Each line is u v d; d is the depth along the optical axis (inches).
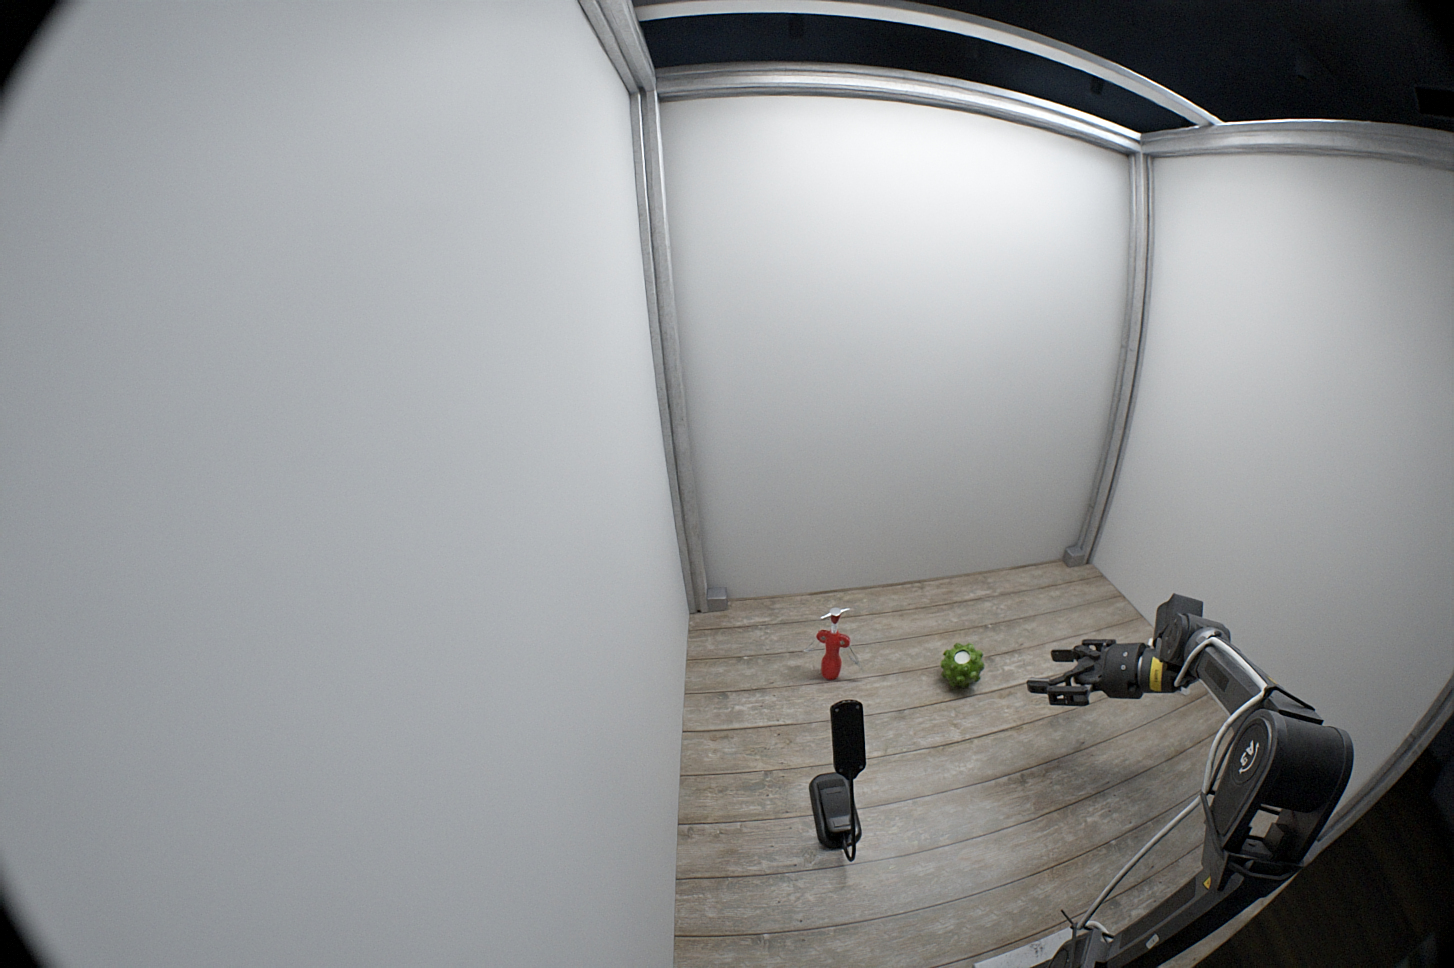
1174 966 8.19
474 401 7.46
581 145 13.04
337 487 4.10
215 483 2.40
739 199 25.39
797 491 34.67
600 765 11.92
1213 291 19.95
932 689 28.51
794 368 30.51
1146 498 30.28
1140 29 43.00
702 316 28.71
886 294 28.37
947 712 26.63
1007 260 27.14
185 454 2.06
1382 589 8.54
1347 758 3.49
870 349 30.06
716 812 22.15
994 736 24.31
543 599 9.94
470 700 6.36
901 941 14.61
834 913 16.46
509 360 8.88
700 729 27.40
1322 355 12.19
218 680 2.14
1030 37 13.23
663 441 30.85
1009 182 24.54
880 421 32.43
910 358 30.39
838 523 36.08
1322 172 7.80
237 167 1.98
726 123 23.05
